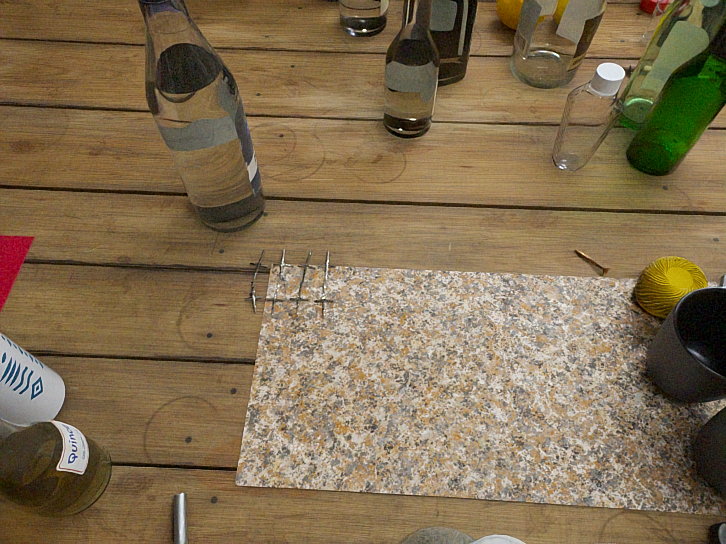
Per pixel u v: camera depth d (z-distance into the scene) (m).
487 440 0.480
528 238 0.593
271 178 0.640
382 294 0.557
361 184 0.634
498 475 0.464
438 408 0.495
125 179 0.640
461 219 0.607
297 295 0.556
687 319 0.493
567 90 0.715
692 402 0.484
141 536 0.443
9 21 0.793
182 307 0.551
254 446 0.478
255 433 0.484
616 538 0.441
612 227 0.600
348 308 0.548
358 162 0.652
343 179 0.639
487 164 0.649
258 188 0.576
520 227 0.601
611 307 0.547
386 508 0.452
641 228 0.599
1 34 0.778
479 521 0.447
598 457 0.472
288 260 0.580
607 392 0.502
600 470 0.466
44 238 0.596
